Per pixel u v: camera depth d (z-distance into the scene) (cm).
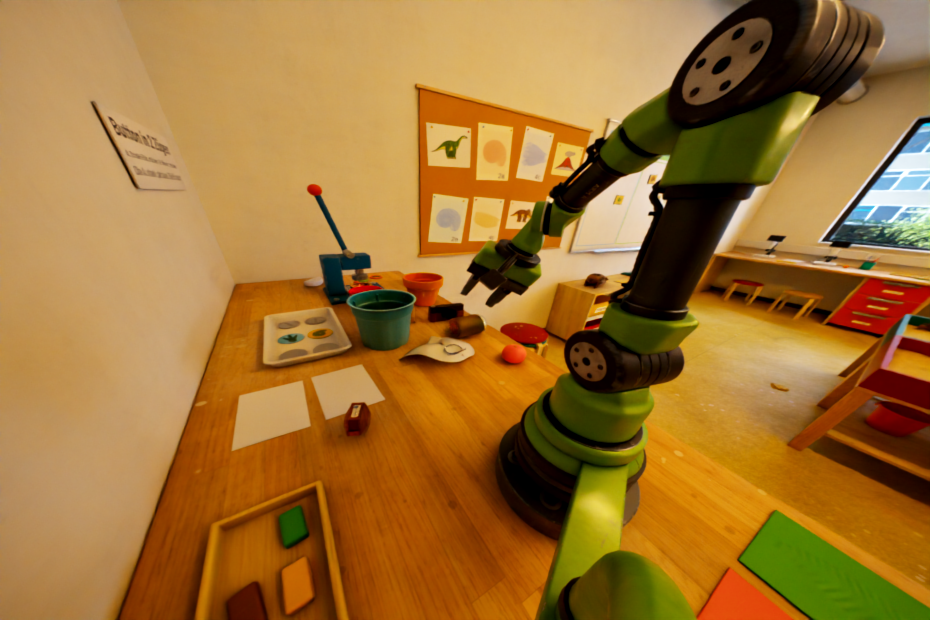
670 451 44.5
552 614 17.6
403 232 139.6
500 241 38.3
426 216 140.1
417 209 137.1
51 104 35.6
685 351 231.4
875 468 130.5
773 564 30.5
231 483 36.5
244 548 29.6
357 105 105.2
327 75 97.0
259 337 73.4
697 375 198.2
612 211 210.6
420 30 103.2
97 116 45.7
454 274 169.0
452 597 27.0
